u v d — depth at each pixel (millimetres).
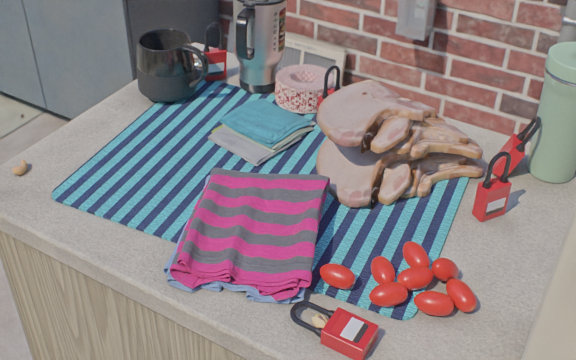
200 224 828
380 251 834
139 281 799
